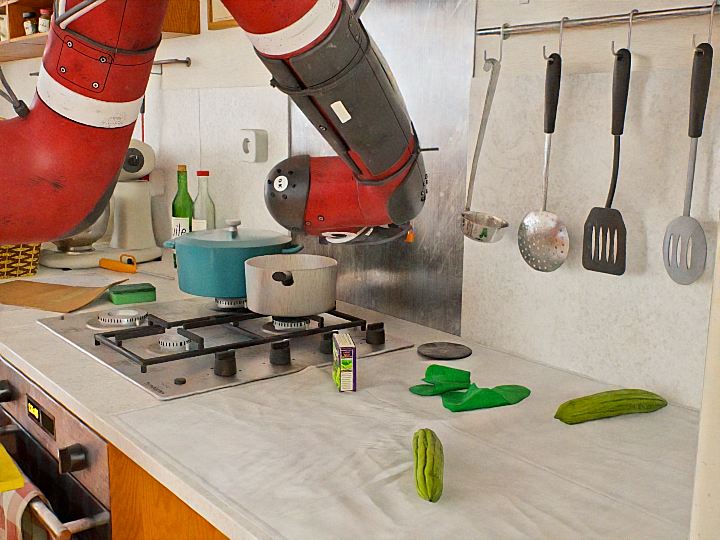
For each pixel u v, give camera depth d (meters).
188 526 0.975
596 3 1.284
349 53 0.726
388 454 1.032
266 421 1.138
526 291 1.439
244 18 0.677
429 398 1.240
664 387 1.247
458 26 1.509
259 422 1.134
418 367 1.392
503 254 1.472
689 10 1.124
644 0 1.220
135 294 1.836
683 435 1.110
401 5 1.623
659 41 1.208
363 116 0.778
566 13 1.329
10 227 0.858
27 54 3.211
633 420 1.161
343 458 1.018
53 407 1.340
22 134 0.859
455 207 1.565
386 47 1.671
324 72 0.722
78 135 0.855
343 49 0.718
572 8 1.319
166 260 2.384
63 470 1.238
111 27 0.793
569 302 1.369
